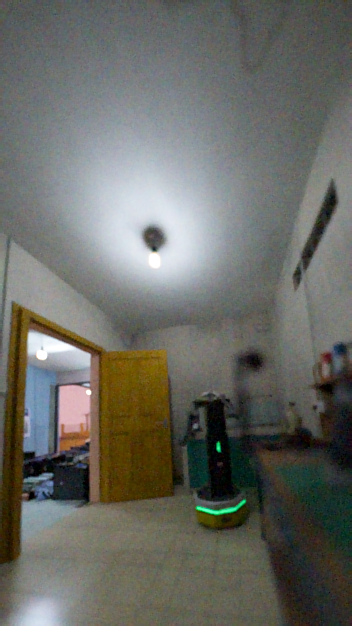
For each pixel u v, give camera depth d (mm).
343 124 952
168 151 1175
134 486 2443
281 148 1195
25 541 1651
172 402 3307
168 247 1853
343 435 544
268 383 3064
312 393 1675
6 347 1548
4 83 873
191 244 1839
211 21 770
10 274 1617
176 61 861
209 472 1791
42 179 1256
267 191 1434
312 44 836
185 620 913
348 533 324
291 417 1357
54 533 1759
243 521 1770
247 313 3170
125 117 1022
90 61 841
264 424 2805
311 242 1501
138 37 793
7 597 1087
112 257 1916
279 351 2675
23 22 732
